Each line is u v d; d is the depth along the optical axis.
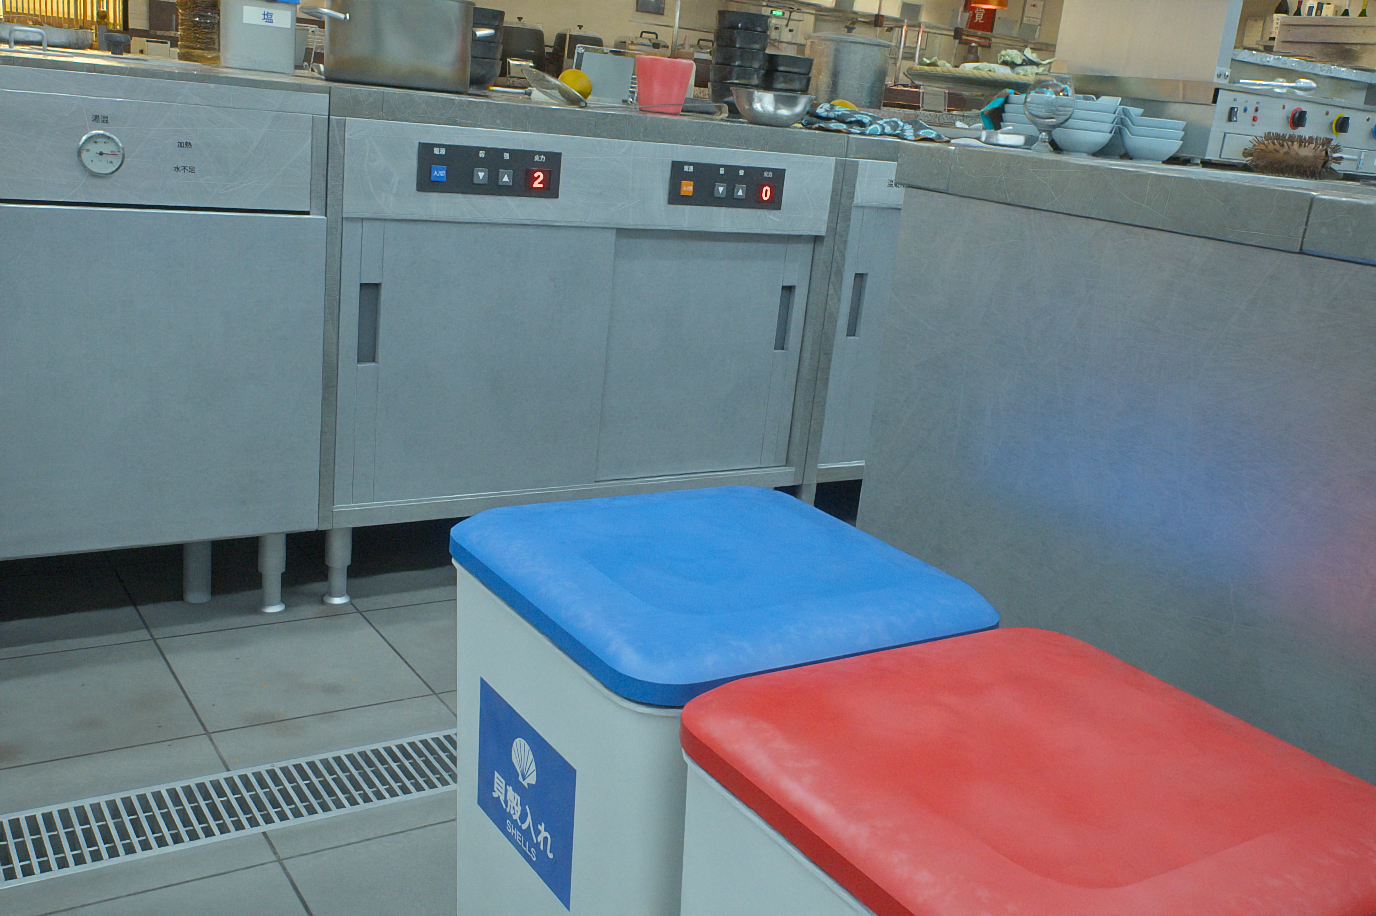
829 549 0.989
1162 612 0.980
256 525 1.870
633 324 2.176
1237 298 0.912
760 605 0.865
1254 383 0.905
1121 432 1.000
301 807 1.480
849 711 0.726
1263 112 3.002
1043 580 1.074
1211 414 0.935
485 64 2.888
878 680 0.770
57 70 1.591
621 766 0.807
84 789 1.469
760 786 0.669
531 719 0.905
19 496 1.685
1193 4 2.917
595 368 2.136
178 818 1.434
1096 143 2.795
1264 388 0.899
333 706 1.718
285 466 1.869
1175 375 0.957
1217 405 0.930
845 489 2.953
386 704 1.738
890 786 0.651
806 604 0.877
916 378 1.183
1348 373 0.849
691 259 2.203
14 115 1.579
